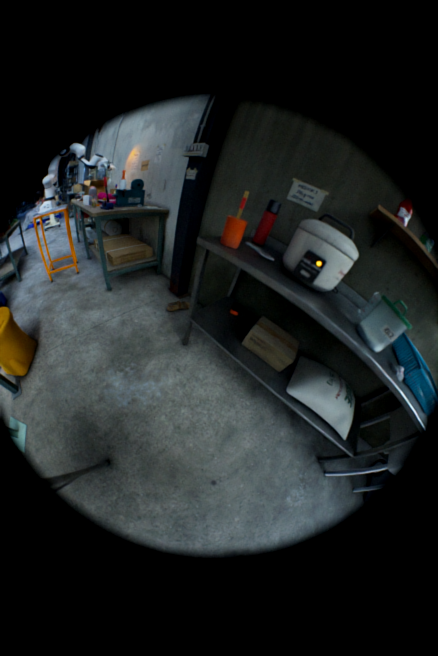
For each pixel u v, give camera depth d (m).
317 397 0.675
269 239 0.834
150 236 1.614
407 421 0.375
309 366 0.833
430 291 0.313
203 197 0.923
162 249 1.579
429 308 0.341
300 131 0.351
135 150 1.031
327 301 0.516
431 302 0.322
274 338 0.821
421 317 0.397
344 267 0.413
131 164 1.192
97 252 1.424
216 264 1.209
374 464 0.649
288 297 0.465
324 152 0.372
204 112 0.411
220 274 1.232
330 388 0.670
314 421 0.664
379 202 0.350
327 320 0.409
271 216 0.645
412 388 0.294
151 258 1.593
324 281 0.465
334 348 0.870
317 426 0.645
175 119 0.601
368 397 0.784
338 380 0.705
